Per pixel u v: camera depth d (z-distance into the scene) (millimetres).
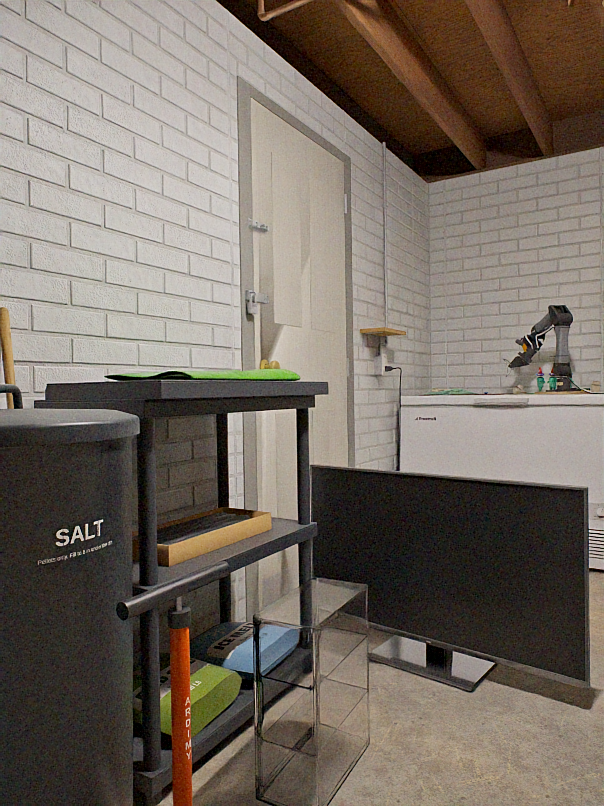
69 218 1534
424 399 3200
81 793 900
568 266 3455
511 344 3635
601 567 2762
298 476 1804
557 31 2709
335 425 2760
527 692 1699
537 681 1761
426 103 2893
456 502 1817
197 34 1958
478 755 1411
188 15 1920
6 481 819
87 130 1579
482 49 2843
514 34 2686
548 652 1654
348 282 2892
